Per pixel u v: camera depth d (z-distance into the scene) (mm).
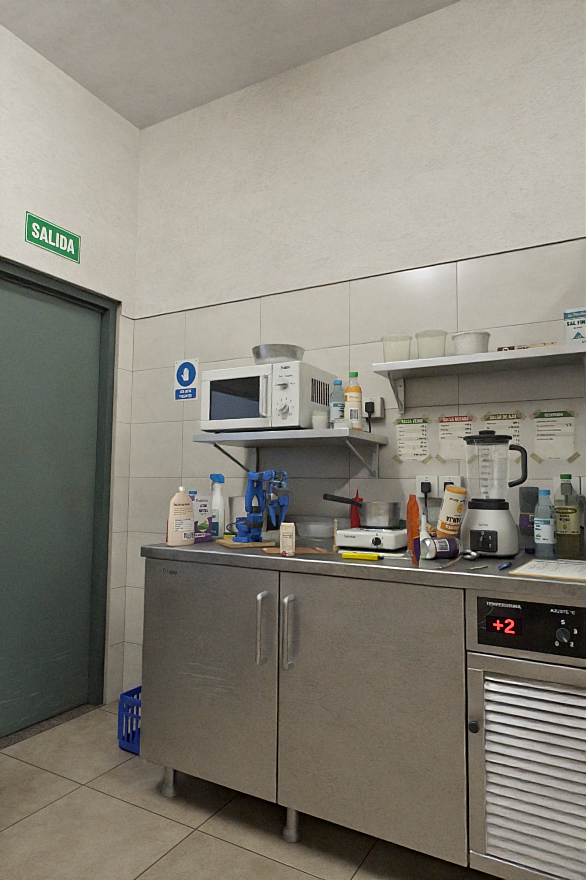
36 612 2596
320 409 2232
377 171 2398
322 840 1765
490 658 1440
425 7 2304
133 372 3036
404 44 2378
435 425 2210
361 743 1586
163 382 2925
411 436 2252
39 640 2606
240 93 2795
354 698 1605
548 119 2073
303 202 2570
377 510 2004
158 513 2879
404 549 1989
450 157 2246
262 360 2271
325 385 2277
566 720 1360
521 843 1394
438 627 1504
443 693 1485
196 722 1869
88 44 2518
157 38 2480
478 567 1533
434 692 1497
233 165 2785
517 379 2073
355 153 2456
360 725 1591
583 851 1328
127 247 3019
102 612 2854
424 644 1519
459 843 1440
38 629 2603
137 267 3063
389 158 2375
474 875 1614
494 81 2181
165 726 1931
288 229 2600
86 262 2777
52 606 2671
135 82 2754
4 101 2418
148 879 1583
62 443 2745
